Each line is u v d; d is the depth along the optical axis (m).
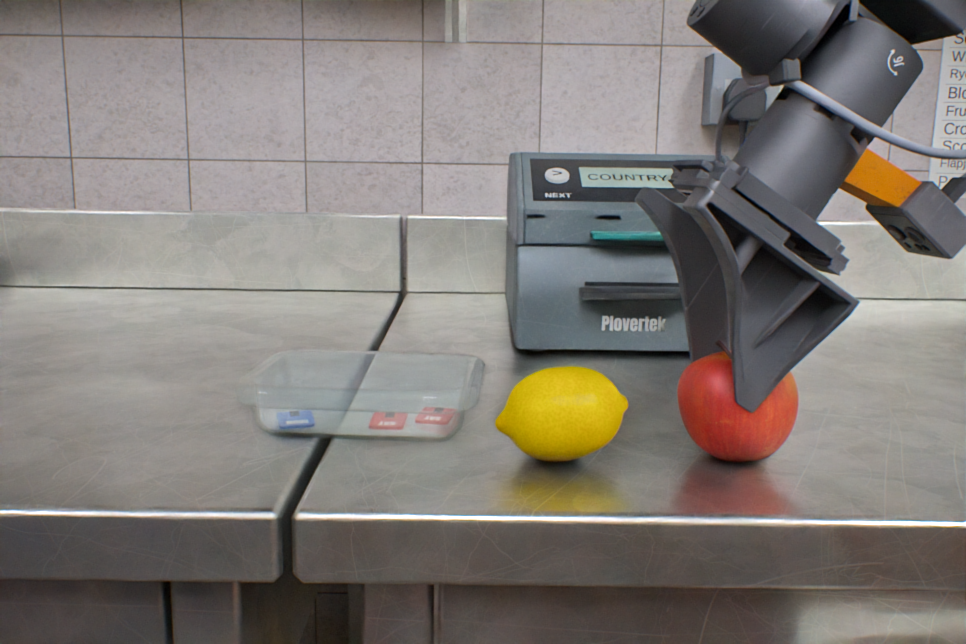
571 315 0.740
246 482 0.447
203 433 0.524
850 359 0.750
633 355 0.752
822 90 0.443
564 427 0.458
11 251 1.068
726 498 0.436
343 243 1.068
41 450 0.490
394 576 0.417
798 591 0.456
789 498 0.437
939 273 1.078
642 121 1.086
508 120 1.085
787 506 0.427
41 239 1.065
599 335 0.743
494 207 1.105
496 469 0.471
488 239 1.068
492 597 0.455
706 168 0.441
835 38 0.448
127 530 0.412
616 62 1.073
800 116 0.445
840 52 0.443
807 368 0.714
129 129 1.085
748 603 0.457
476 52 1.070
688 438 0.529
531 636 0.460
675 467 0.479
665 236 0.517
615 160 0.806
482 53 1.070
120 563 0.415
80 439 0.510
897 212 0.467
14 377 0.647
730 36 0.441
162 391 0.615
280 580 0.566
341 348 0.762
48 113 1.081
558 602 0.456
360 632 1.113
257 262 1.072
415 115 1.083
